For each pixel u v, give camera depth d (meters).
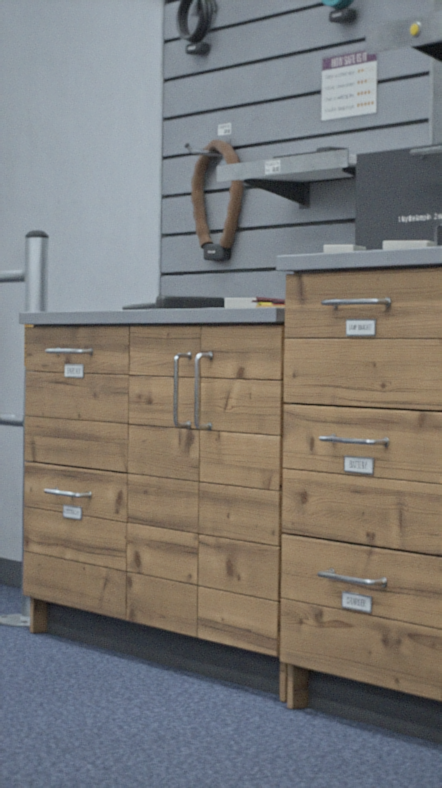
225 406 4.053
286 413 3.818
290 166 4.170
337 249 3.727
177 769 3.280
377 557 3.576
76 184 5.441
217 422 4.079
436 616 3.435
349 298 3.647
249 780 3.204
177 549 4.210
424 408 3.462
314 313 3.740
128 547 4.384
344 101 4.342
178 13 4.850
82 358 4.560
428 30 3.704
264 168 4.251
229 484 4.041
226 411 4.050
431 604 3.446
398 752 3.443
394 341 3.533
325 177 4.350
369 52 3.858
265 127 4.605
